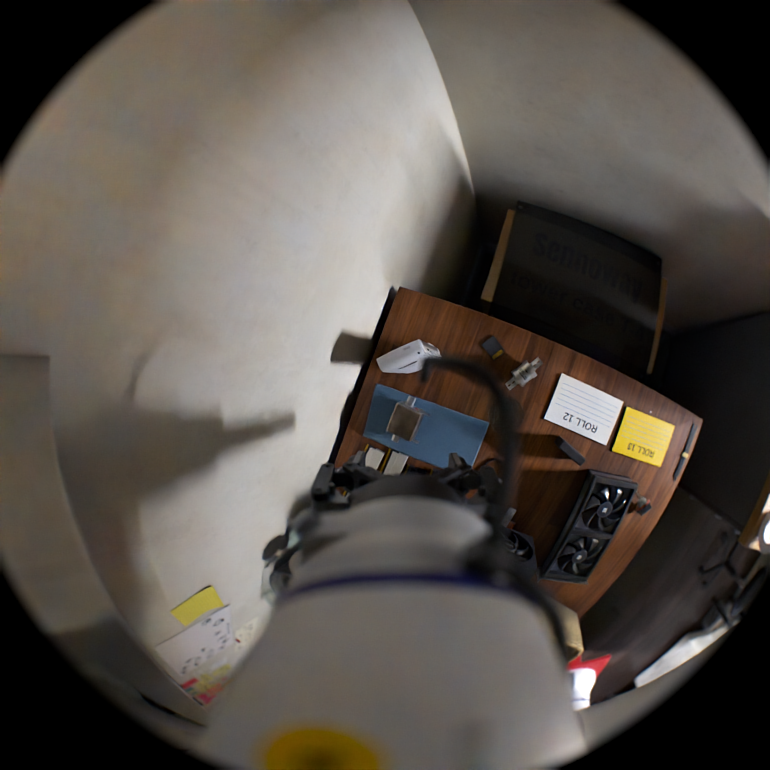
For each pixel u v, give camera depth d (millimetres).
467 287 1079
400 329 490
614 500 312
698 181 176
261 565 434
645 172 278
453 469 217
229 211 183
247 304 245
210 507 277
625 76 110
